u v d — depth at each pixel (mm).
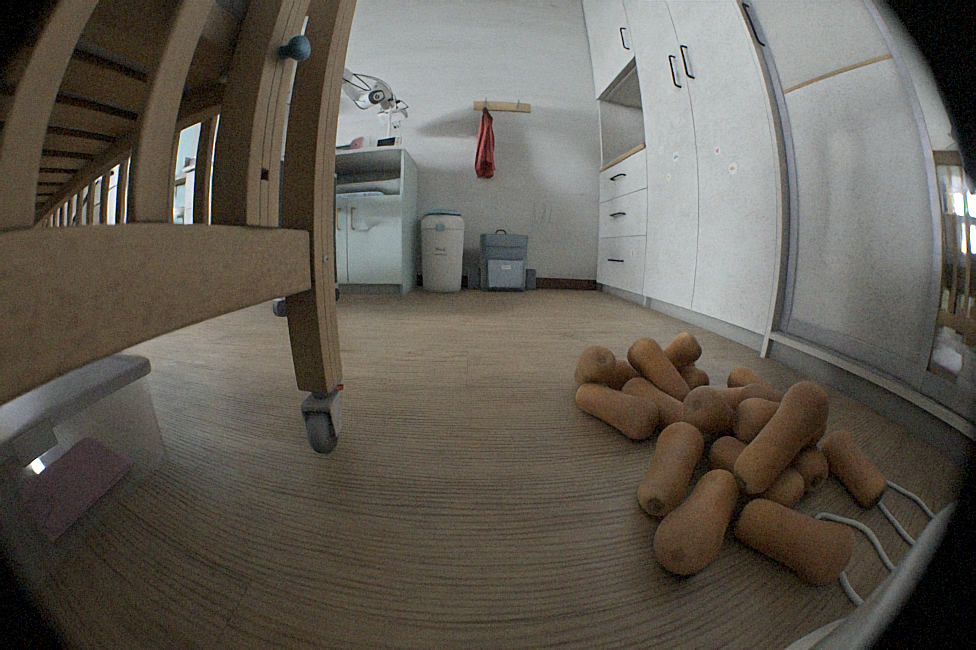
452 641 122
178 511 173
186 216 1376
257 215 179
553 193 1829
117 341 78
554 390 506
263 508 216
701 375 418
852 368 298
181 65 83
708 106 698
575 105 1682
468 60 1624
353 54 1605
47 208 211
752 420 226
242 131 154
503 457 331
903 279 170
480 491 275
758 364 561
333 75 246
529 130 1738
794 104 374
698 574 140
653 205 1188
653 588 142
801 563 84
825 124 298
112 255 73
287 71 170
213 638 75
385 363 620
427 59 1624
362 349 703
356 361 624
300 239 249
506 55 1608
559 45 1569
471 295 1593
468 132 1751
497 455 335
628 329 925
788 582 86
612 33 1193
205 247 136
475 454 337
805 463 176
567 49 1575
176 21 62
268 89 156
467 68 1640
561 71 1623
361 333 840
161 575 100
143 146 82
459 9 1510
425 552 199
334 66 242
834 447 170
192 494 201
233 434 321
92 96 92
